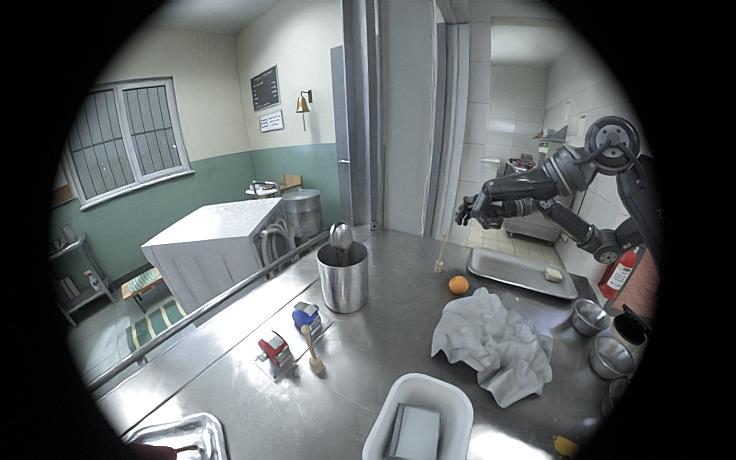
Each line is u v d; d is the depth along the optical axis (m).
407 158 0.589
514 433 0.172
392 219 0.717
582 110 1.533
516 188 0.229
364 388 0.259
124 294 1.266
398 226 0.716
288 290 0.455
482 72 1.054
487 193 0.261
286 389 0.256
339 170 1.958
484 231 2.635
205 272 0.865
